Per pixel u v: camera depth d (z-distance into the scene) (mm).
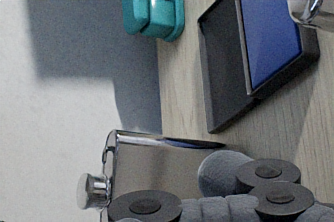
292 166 267
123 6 694
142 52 754
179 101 671
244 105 561
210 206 216
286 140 508
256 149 541
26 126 661
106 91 715
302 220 208
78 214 645
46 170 651
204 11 653
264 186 226
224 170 275
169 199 221
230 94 583
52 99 685
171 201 220
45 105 679
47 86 689
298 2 303
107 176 517
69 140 674
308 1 297
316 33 493
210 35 629
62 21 729
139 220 210
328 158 462
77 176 661
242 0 566
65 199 646
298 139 495
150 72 748
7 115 658
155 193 226
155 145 521
